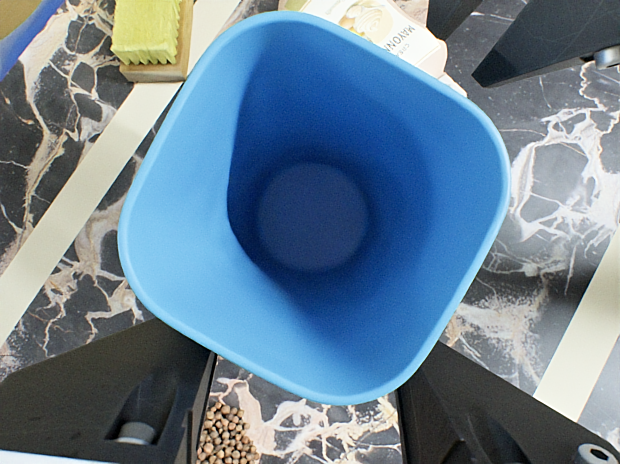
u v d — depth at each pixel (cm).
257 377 36.9
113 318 38.4
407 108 9.3
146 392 7.7
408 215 13.0
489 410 8.7
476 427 8.3
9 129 42.4
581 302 37.0
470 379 9.8
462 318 37.2
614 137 39.7
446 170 10.2
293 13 7.9
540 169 39.4
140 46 37.9
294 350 9.9
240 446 34.9
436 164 10.5
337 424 35.9
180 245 10.5
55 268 39.5
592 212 38.4
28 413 6.5
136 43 38.1
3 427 6.1
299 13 7.9
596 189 38.8
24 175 41.4
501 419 8.4
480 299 37.4
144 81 42.8
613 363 35.9
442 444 8.3
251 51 8.7
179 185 9.8
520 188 39.1
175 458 6.1
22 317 38.8
